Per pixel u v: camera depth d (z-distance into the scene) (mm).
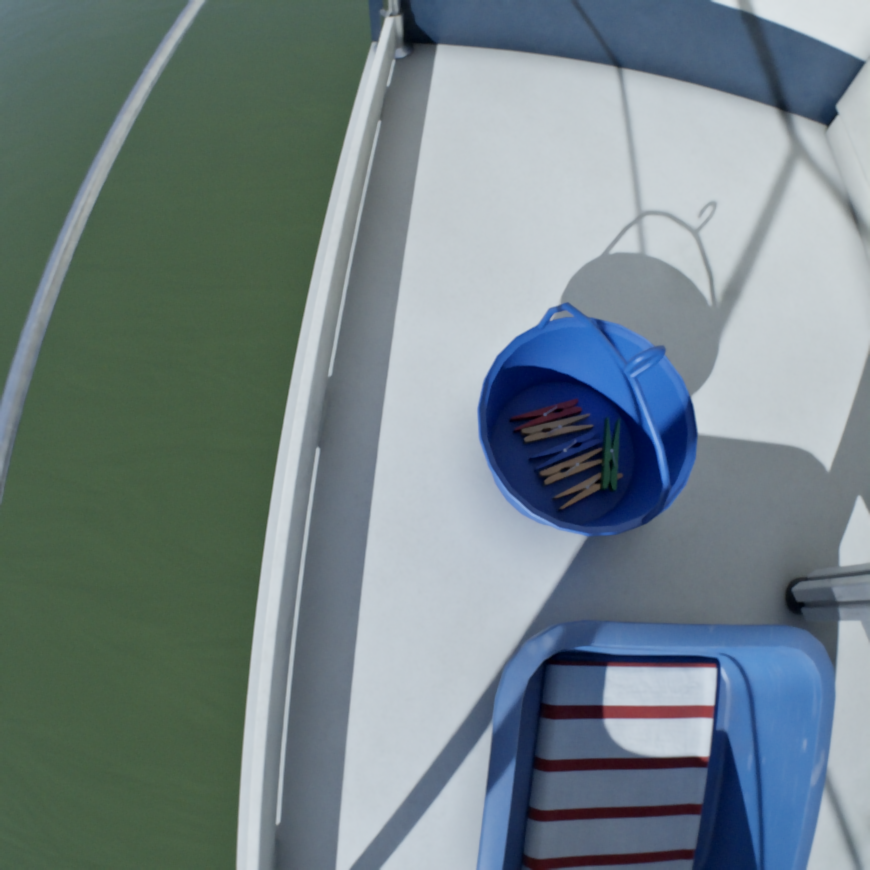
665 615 509
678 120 671
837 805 452
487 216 616
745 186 643
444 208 618
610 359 505
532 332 468
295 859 447
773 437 555
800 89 640
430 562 520
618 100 676
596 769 459
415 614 508
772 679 427
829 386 572
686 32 606
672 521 532
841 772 462
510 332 579
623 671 484
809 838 335
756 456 549
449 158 639
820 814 451
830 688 367
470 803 465
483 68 686
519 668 375
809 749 361
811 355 582
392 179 629
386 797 465
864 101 567
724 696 486
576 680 478
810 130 686
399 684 492
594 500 533
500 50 699
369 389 562
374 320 581
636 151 650
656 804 448
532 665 375
